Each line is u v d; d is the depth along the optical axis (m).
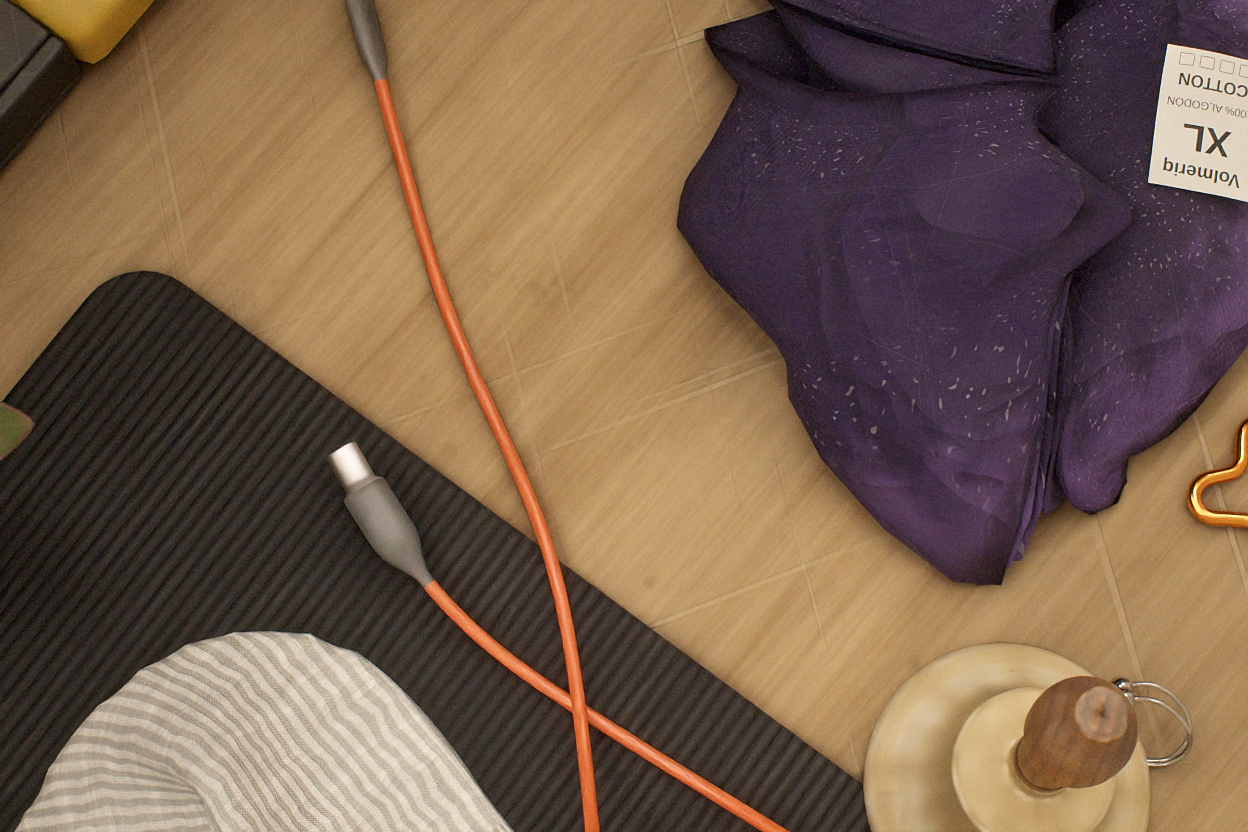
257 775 0.709
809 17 0.767
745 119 0.759
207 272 0.770
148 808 0.724
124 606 0.742
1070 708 0.578
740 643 0.741
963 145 0.710
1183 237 0.731
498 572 0.742
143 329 0.762
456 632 0.738
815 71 0.765
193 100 0.783
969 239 0.706
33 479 0.751
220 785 0.699
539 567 0.743
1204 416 0.754
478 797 0.724
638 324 0.764
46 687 0.737
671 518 0.750
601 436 0.756
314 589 0.742
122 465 0.752
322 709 0.729
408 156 0.778
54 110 0.783
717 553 0.747
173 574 0.744
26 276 0.771
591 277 0.768
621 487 0.752
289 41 0.787
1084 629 0.740
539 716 0.732
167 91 0.784
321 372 0.762
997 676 0.716
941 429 0.715
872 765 0.722
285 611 0.741
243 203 0.775
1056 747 0.586
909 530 0.734
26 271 0.771
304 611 0.741
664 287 0.767
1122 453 0.737
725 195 0.750
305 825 0.713
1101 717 0.574
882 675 0.738
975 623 0.741
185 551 0.745
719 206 0.750
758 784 0.727
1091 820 0.671
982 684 0.713
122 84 0.785
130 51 0.787
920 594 0.743
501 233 0.771
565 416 0.758
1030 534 0.726
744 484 0.752
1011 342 0.706
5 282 0.770
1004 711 0.677
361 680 0.732
